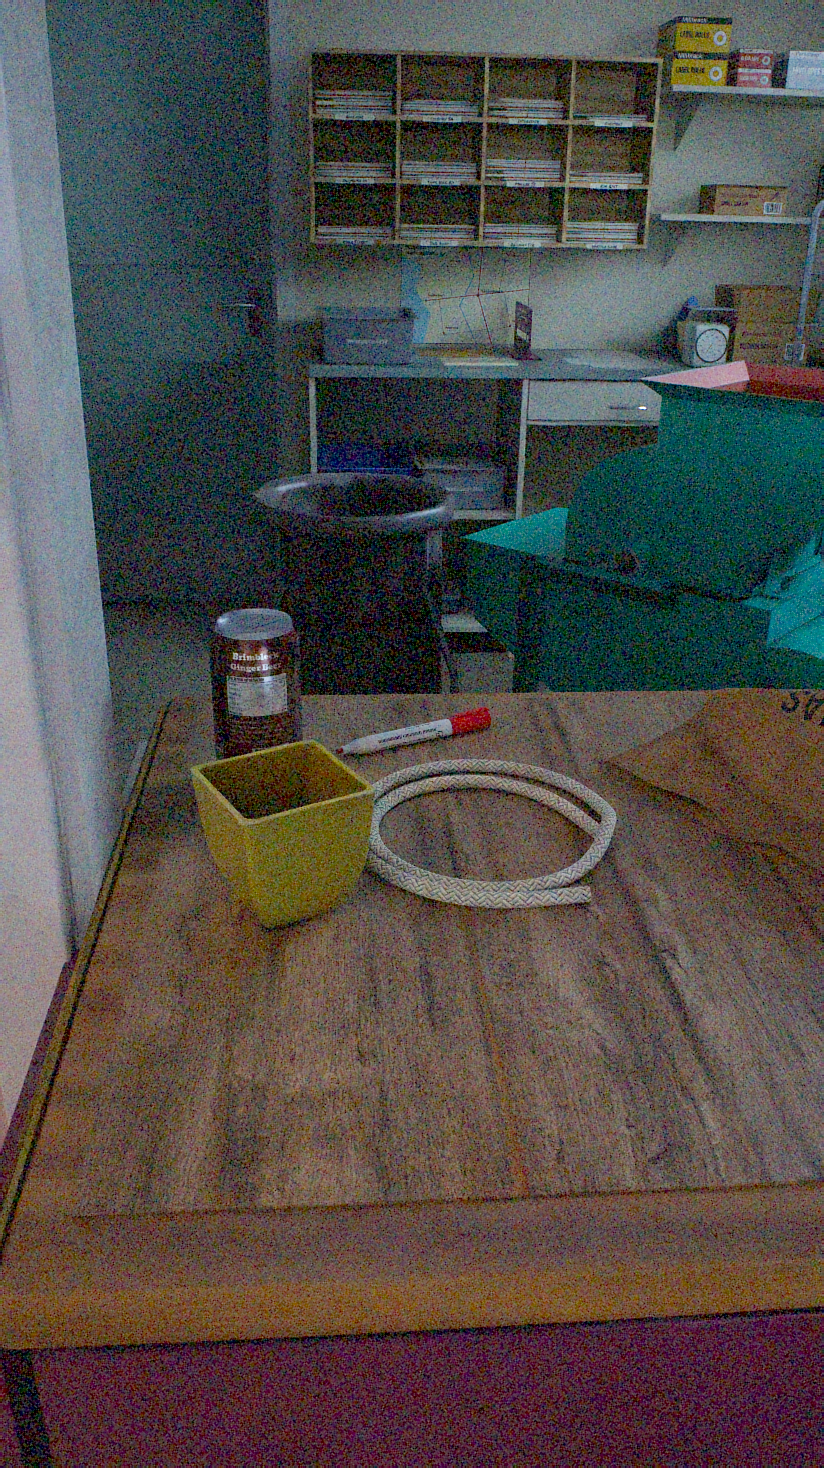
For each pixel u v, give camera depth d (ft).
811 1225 1.684
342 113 10.733
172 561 13.417
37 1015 2.481
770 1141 1.827
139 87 11.363
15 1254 1.612
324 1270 1.600
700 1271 1.623
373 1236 1.655
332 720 3.280
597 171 11.084
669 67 10.814
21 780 2.244
